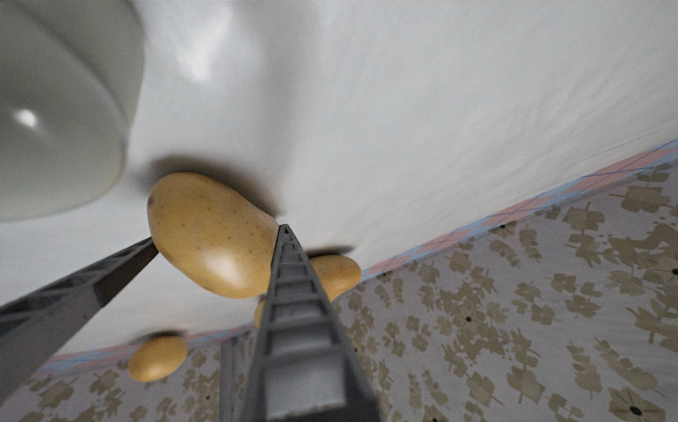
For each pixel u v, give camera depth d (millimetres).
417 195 231
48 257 174
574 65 144
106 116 54
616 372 293
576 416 301
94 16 59
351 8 91
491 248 387
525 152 212
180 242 117
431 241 375
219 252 125
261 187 164
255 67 100
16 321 81
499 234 387
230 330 578
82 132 51
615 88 171
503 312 358
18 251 162
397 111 137
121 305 277
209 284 136
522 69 136
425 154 178
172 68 94
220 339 645
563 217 351
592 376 301
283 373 62
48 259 176
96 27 58
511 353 342
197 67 95
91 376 482
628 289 304
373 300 474
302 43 97
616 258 315
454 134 167
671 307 286
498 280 371
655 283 295
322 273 268
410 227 299
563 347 318
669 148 282
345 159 161
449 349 383
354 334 478
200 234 119
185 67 95
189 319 399
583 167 270
